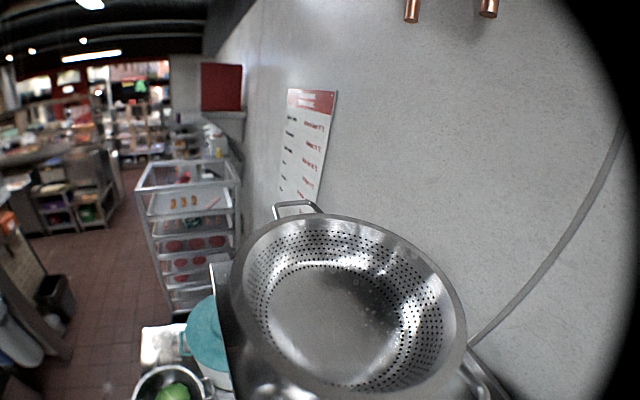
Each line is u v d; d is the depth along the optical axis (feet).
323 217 1.111
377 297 1.018
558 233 0.431
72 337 5.185
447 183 0.853
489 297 0.688
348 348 0.829
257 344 0.532
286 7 1.979
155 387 2.323
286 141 2.508
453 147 0.792
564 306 0.399
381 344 0.826
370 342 0.852
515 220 0.580
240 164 4.772
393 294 0.981
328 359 0.787
